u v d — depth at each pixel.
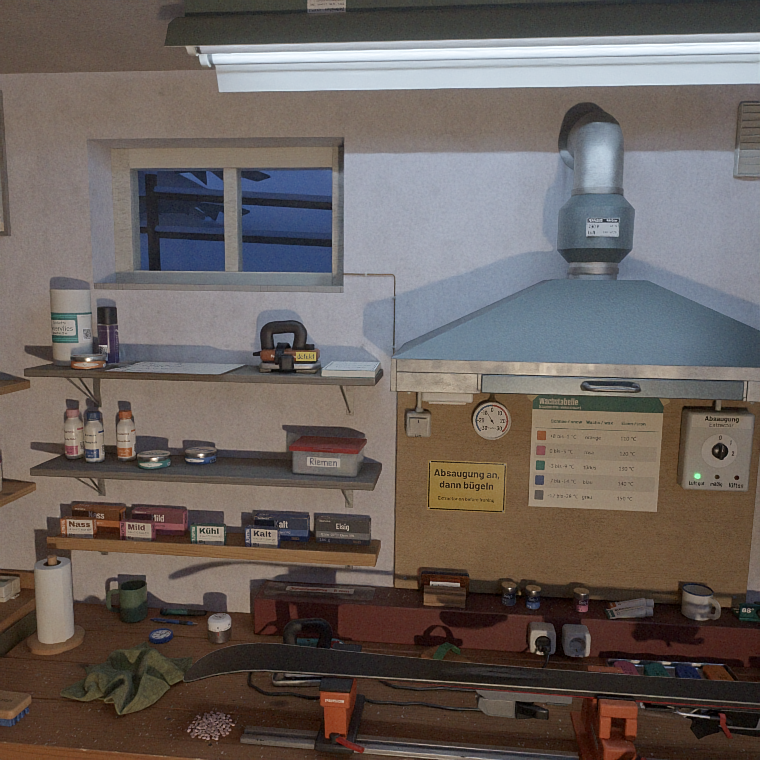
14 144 1.895
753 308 1.751
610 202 1.539
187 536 1.947
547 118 1.740
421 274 1.827
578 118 1.720
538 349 1.449
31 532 2.054
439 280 1.824
